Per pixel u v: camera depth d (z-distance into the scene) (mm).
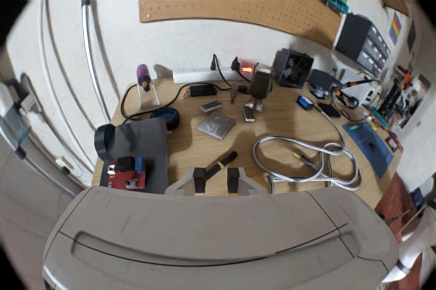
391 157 319
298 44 459
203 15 305
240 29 384
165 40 353
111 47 294
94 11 169
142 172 144
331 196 70
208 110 316
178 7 264
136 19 262
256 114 342
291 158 263
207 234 53
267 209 66
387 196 1003
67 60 230
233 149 262
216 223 58
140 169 138
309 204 67
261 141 277
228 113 332
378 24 291
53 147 431
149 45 347
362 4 225
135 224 52
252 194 88
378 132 431
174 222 57
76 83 312
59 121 367
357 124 412
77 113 398
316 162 263
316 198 70
